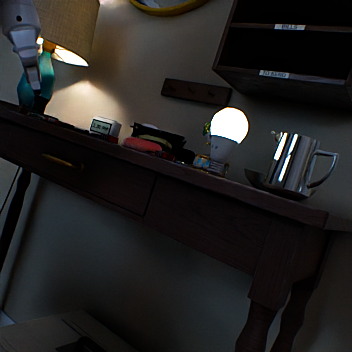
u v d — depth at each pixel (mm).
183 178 566
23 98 1063
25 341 816
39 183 1311
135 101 1112
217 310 868
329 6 748
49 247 1232
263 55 869
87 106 1229
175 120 1018
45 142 825
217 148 586
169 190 621
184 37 1043
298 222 490
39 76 896
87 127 1214
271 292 497
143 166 615
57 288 1181
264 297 501
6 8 807
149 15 1132
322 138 792
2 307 1325
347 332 713
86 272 1121
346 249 735
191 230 586
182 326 913
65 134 738
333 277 741
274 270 499
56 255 1207
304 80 667
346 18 772
